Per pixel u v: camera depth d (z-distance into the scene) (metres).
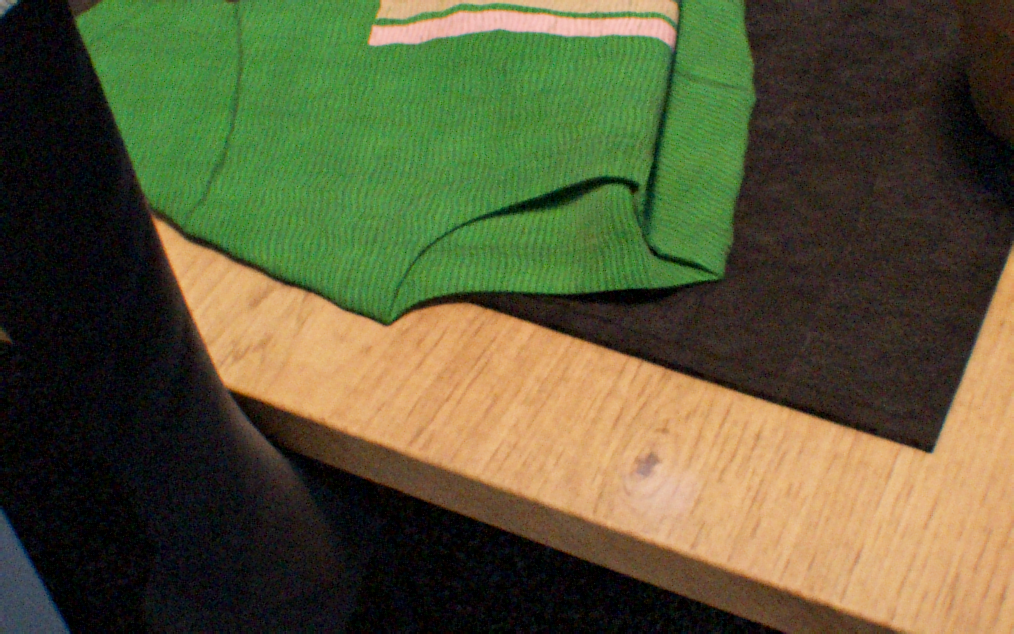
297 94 0.726
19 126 0.496
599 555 0.621
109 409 0.557
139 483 0.578
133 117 0.724
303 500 0.662
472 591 1.442
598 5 0.732
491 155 0.696
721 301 0.654
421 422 0.634
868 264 0.660
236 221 0.687
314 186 0.695
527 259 0.669
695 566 0.598
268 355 0.656
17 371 1.605
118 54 0.748
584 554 0.625
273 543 0.649
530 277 0.663
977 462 0.610
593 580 1.442
